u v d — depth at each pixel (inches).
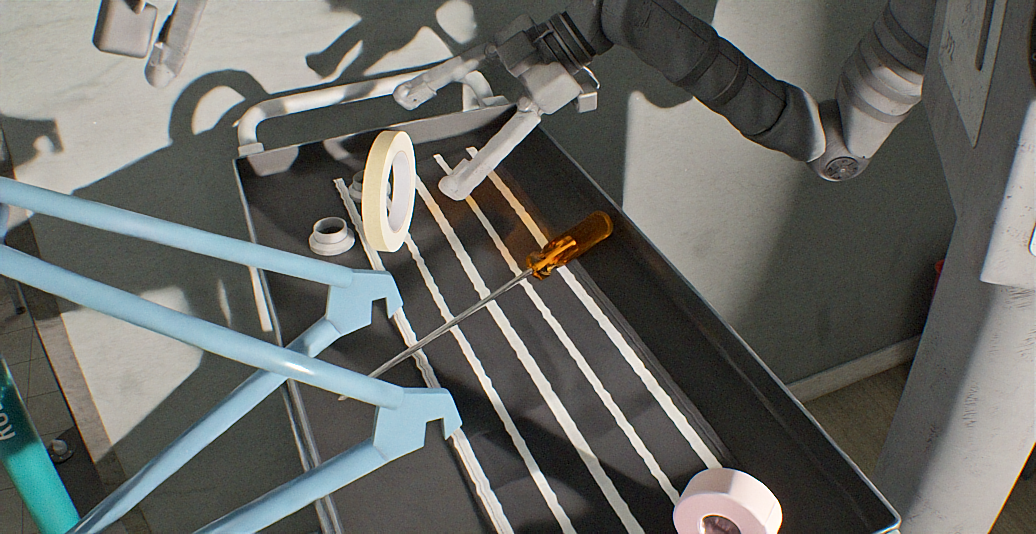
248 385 24.48
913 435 30.34
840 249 67.11
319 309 31.71
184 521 55.80
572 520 23.87
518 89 48.61
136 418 49.95
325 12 41.92
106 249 43.62
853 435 72.16
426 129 42.20
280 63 42.40
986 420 27.41
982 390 26.98
